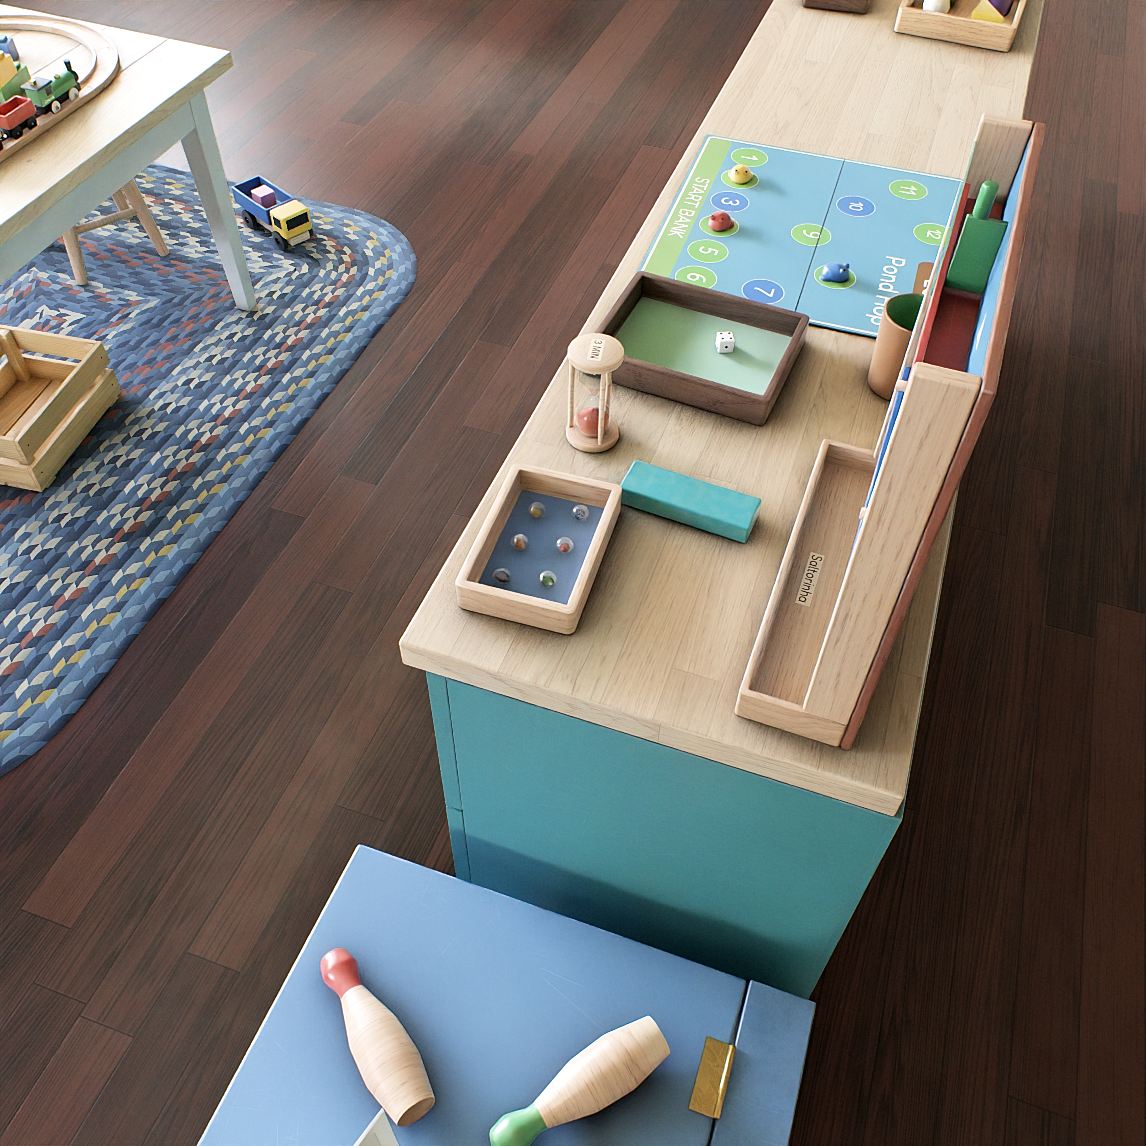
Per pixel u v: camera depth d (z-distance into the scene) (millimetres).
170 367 2262
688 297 1124
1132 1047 1415
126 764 1648
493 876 1115
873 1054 1399
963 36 1580
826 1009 1434
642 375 1037
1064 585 1937
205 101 2063
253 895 1516
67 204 1801
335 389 2240
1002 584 1935
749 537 928
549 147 2925
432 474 2082
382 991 943
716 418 1030
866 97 1473
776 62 1537
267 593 1876
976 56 1564
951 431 557
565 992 946
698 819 887
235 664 1775
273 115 2998
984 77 1521
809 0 1653
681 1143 870
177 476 2051
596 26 3437
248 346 2317
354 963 933
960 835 1607
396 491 2049
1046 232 2707
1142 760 1701
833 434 1019
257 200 2554
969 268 681
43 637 1798
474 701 871
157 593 1863
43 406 1976
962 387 537
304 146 2892
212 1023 1402
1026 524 2035
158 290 2442
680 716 806
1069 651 1839
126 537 1947
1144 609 1905
